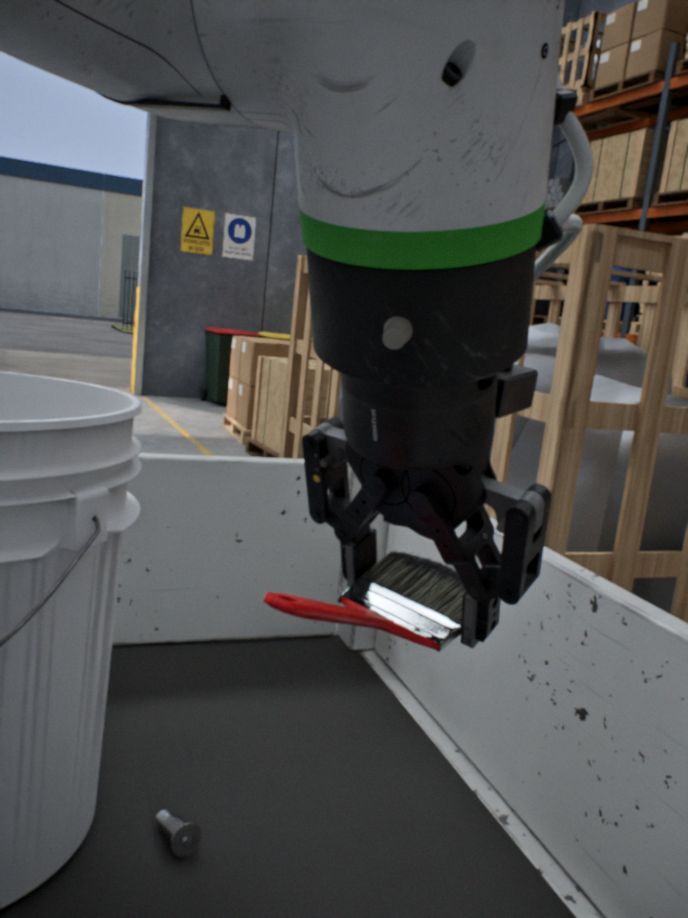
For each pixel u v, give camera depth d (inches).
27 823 22.20
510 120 10.97
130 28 11.95
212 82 12.57
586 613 25.53
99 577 22.86
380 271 12.01
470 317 12.35
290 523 41.00
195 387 451.20
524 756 28.53
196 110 13.66
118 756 30.24
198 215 431.86
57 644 21.62
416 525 16.17
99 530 20.81
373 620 15.78
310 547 41.67
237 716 34.04
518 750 28.90
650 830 22.59
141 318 428.63
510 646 29.61
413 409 13.66
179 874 24.44
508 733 29.55
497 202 11.48
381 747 32.80
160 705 34.29
